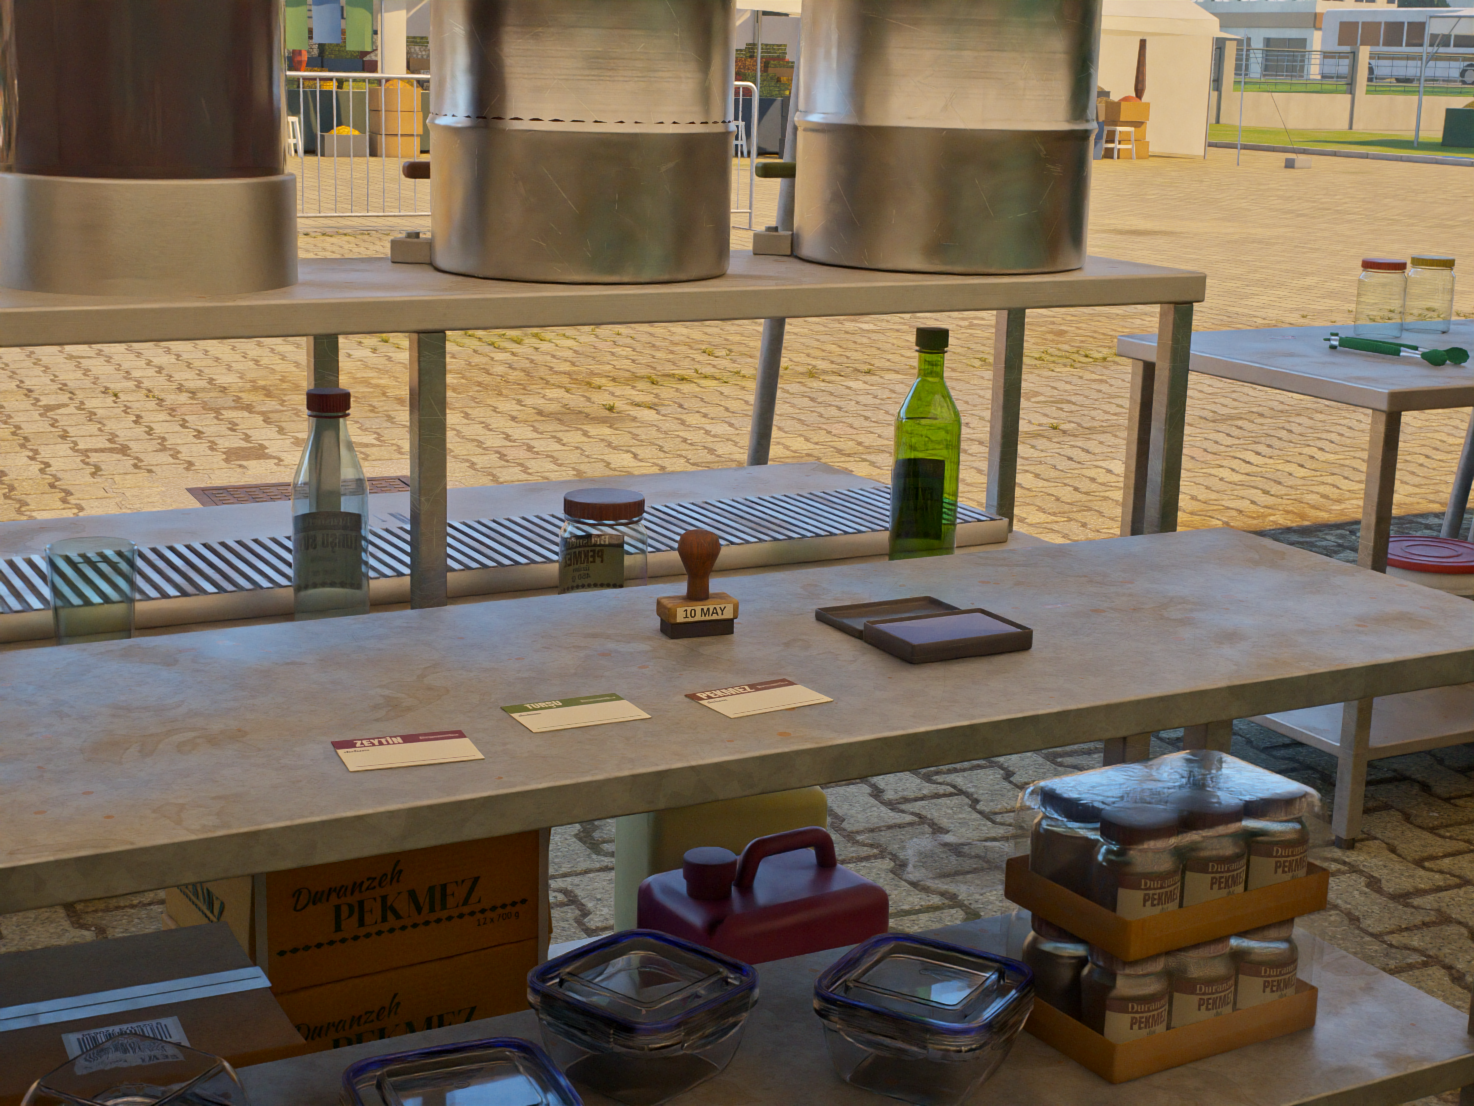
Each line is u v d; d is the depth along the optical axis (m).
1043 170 1.992
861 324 10.693
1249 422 8.084
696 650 1.599
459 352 9.304
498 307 1.742
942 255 1.985
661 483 2.622
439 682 1.499
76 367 8.580
